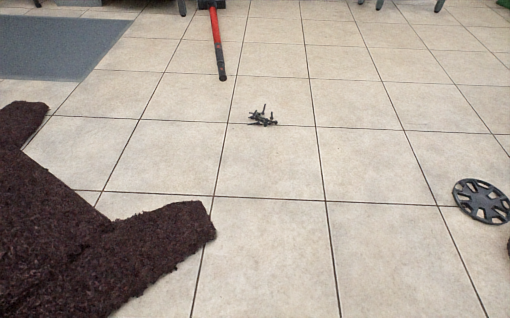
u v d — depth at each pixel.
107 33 1.372
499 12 1.703
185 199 0.739
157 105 1.006
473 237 0.686
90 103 1.003
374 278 0.614
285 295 0.585
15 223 0.650
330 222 0.704
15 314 0.538
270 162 0.835
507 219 0.709
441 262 0.642
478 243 0.676
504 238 0.687
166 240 0.630
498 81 1.172
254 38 1.384
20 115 0.904
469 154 0.879
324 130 0.937
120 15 1.528
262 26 1.481
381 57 1.286
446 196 0.767
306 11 1.636
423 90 1.113
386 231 0.691
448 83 1.153
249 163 0.830
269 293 0.587
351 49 1.333
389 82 1.147
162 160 0.829
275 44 1.346
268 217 0.709
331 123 0.963
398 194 0.768
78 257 0.617
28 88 1.054
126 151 0.850
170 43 1.326
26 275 0.570
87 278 0.572
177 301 0.572
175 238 0.634
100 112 0.971
